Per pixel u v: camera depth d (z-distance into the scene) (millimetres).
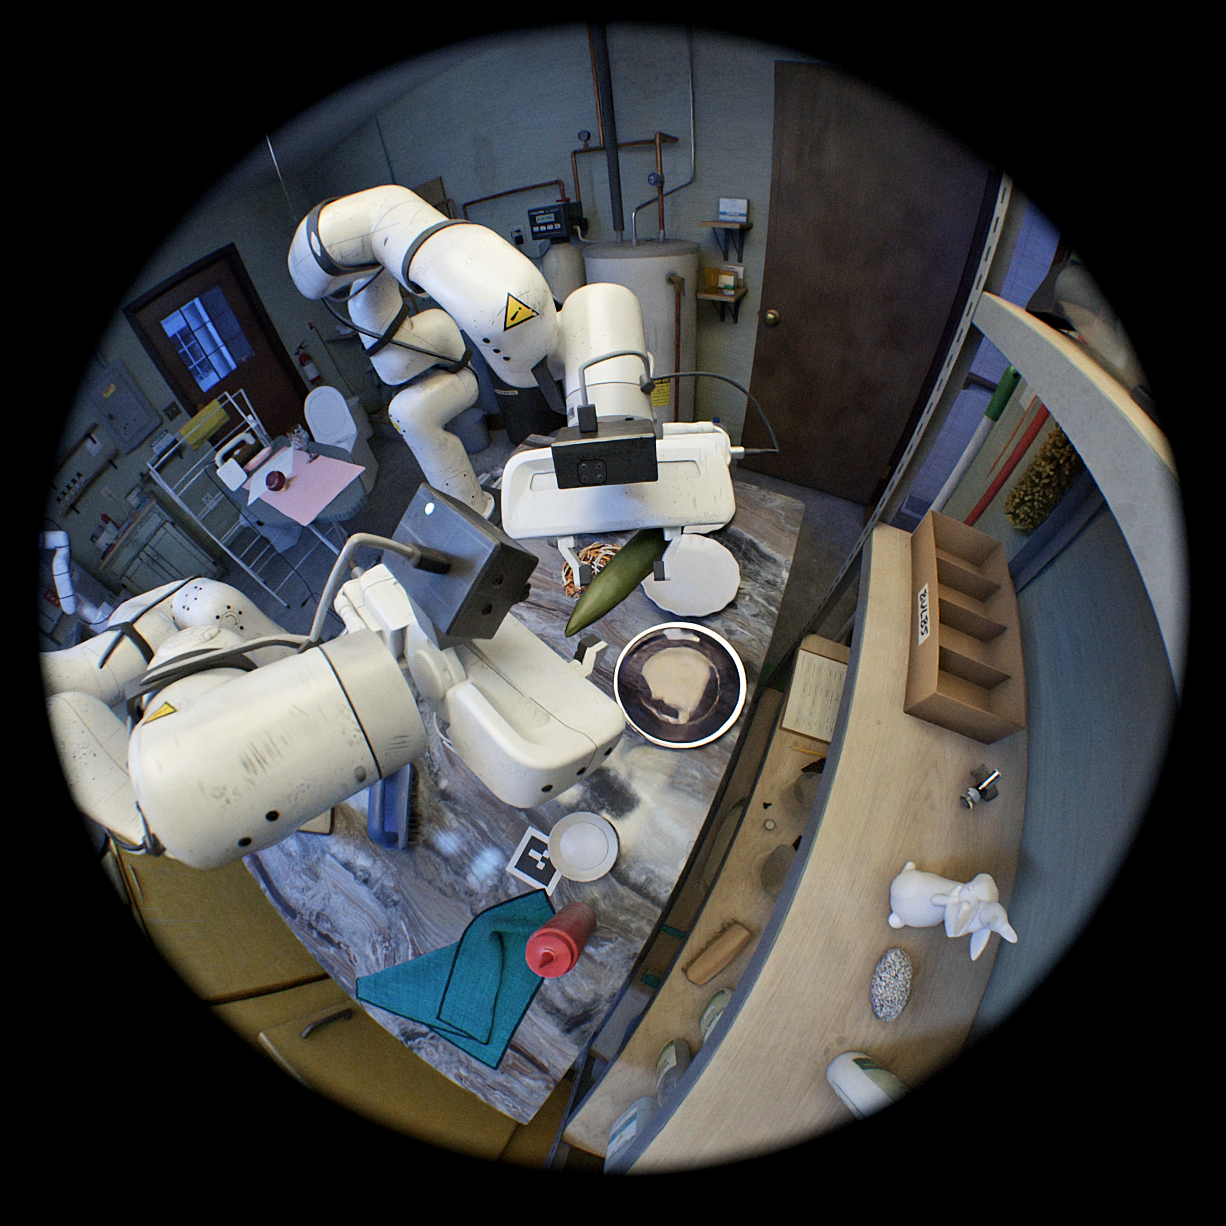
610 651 631
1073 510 341
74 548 1056
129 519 1330
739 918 595
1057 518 370
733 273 1296
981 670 383
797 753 777
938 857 300
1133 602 214
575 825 470
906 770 368
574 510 312
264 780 100
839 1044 200
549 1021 320
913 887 255
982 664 375
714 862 988
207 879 530
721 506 302
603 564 690
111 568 1202
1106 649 250
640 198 1242
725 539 747
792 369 1508
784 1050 210
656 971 813
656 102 812
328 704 129
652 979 762
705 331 1710
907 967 222
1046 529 395
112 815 89
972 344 304
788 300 1259
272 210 1363
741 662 578
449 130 1075
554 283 1519
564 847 453
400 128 1061
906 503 1827
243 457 1252
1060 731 296
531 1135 342
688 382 1687
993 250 190
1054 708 323
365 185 1433
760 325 1410
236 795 90
